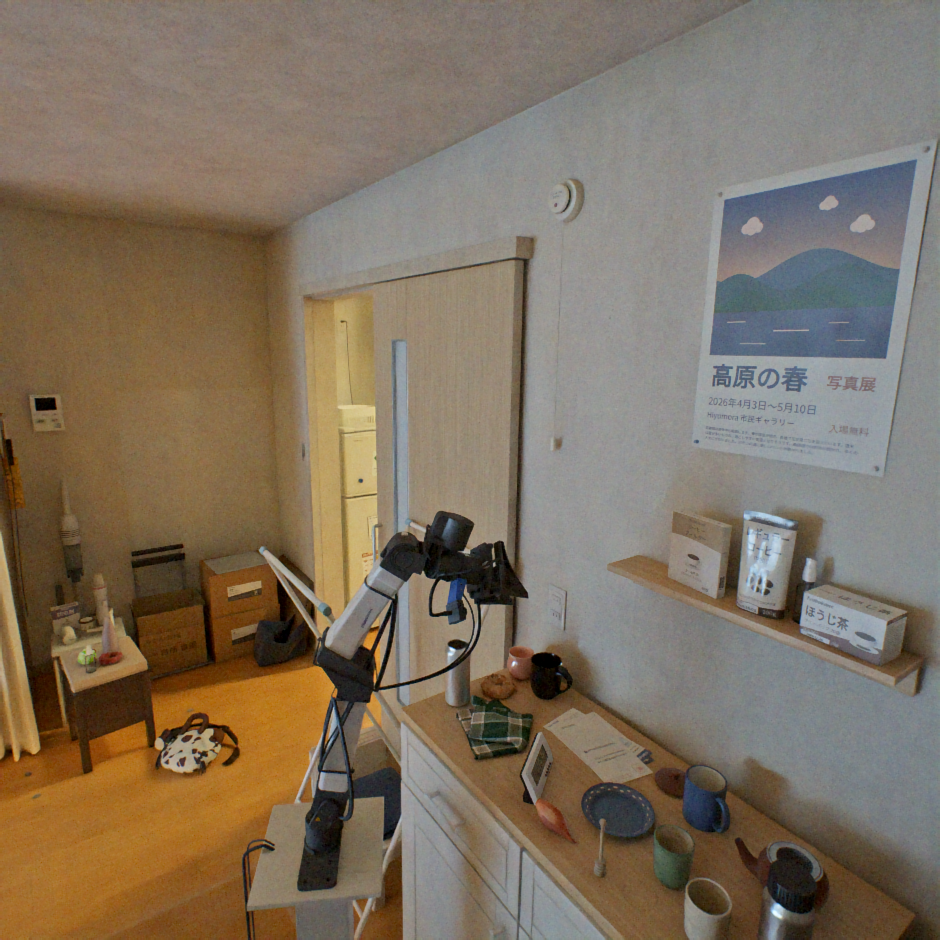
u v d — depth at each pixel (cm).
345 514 347.6
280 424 359.2
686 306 124.7
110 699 249.0
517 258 161.4
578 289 149.1
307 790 239.3
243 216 293.1
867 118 94.5
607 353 143.6
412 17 114.1
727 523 122.3
